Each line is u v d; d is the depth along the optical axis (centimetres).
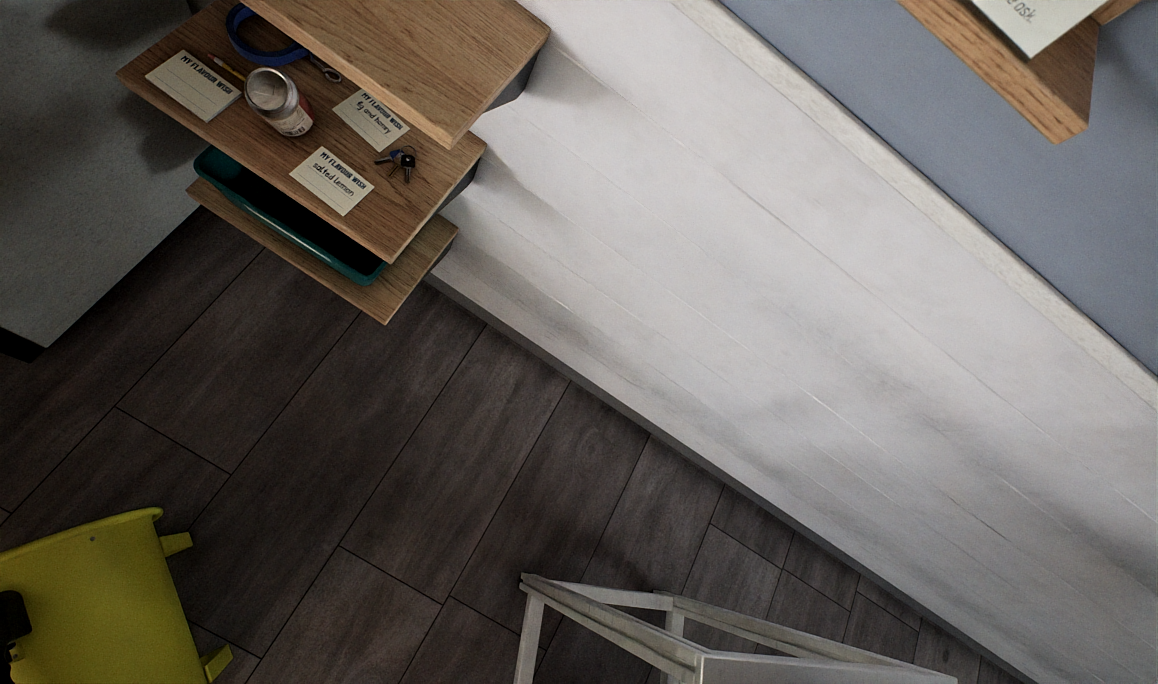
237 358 134.4
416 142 88.0
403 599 133.5
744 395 121.4
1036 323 68.9
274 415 134.1
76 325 124.2
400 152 86.0
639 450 166.5
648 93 69.0
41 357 120.4
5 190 86.2
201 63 78.4
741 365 111.7
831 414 110.3
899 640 181.9
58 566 84.5
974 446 96.0
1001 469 97.6
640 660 149.9
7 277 96.6
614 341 130.4
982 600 151.4
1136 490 85.0
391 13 60.2
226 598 120.9
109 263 118.2
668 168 77.8
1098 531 98.7
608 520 157.3
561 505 153.6
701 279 95.1
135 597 91.0
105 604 86.9
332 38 56.9
